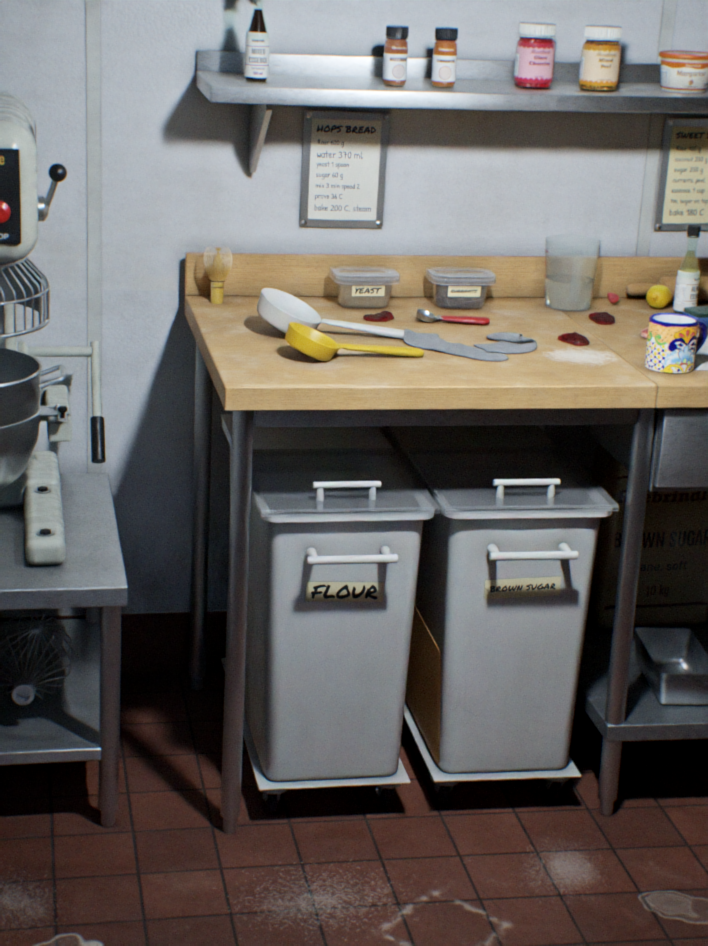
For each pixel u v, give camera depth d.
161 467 3.949
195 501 3.890
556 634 3.451
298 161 3.792
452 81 3.587
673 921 3.223
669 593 3.969
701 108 3.633
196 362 3.800
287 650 3.359
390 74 3.563
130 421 3.903
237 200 3.794
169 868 3.305
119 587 3.272
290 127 3.767
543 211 3.925
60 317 3.804
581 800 3.628
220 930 3.120
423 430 3.788
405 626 3.389
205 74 3.626
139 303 3.825
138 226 3.774
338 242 3.862
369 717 3.440
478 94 3.541
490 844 3.442
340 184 3.815
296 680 3.384
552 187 3.912
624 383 3.264
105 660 3.326
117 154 3.720
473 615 3.406
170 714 3.908
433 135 3.828
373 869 3.333
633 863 3.405
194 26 3.669
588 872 3.364
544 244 3.949
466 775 3.520
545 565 3.396
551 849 3.437
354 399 3.165
